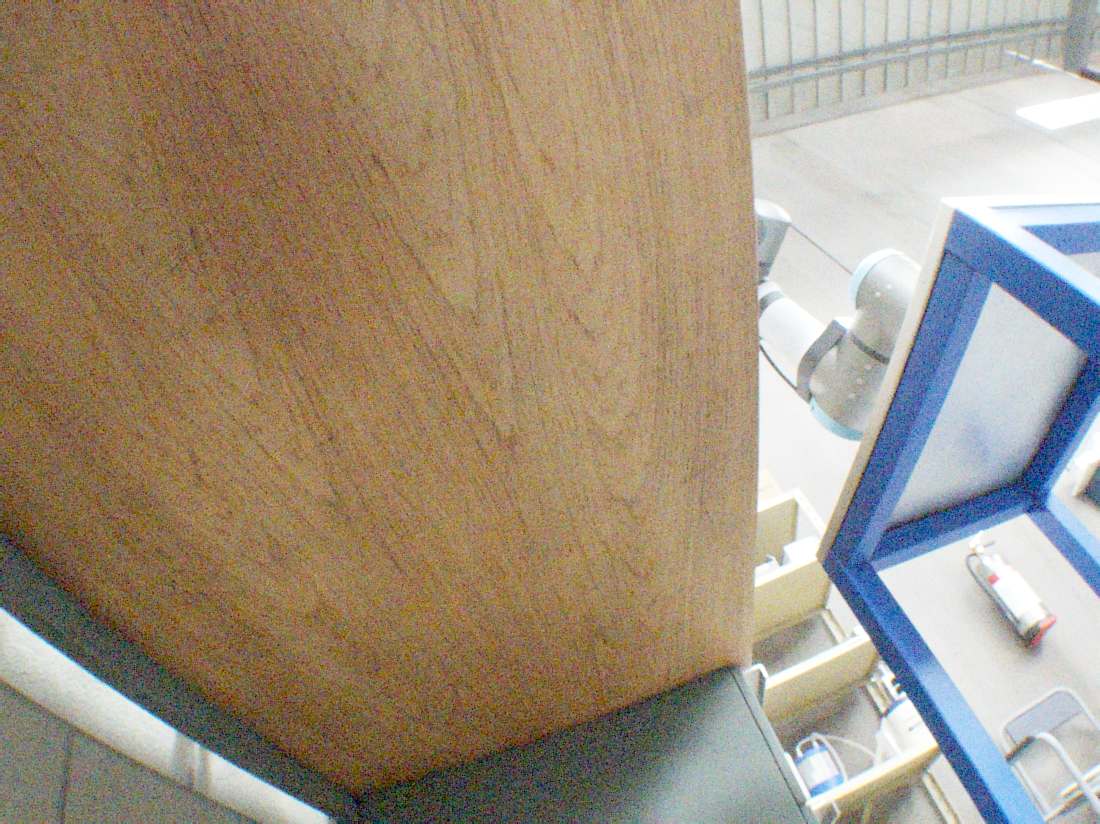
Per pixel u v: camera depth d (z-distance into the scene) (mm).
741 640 905
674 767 855
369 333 432
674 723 901
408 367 459
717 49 373
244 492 483
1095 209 444
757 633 2522
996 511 688
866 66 5534
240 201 350
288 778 735
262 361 420
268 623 589
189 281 369
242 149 332
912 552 666
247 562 531
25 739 454
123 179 318
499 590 655
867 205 4649
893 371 517
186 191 336
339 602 598
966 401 569
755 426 609
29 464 406
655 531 667
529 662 766
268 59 307
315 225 374
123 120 299
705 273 481
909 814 1920
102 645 509
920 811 1916
